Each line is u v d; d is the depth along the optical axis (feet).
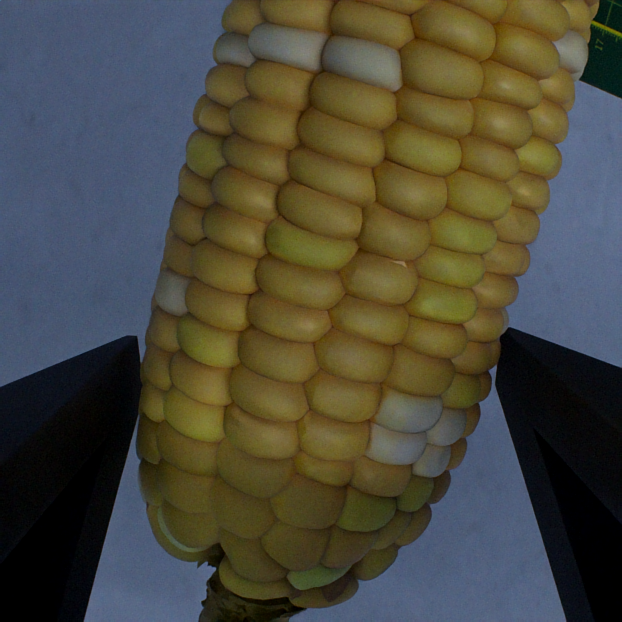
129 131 0.998
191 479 0.405
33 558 0.384
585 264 1.046
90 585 0.407
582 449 0.367
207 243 0.391
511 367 0.457
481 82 0.360
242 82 0.386
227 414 0.392
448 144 0.364
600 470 0.349
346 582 0.437
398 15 0.353
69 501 0.404
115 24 1.004
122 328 0.984
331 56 0.358
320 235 0.370
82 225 0.986
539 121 0.386
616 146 1.060
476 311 0.396
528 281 1.037
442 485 0.444
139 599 0.968
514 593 1.013
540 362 0.412
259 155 0.371
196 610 0.974
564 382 0.384
